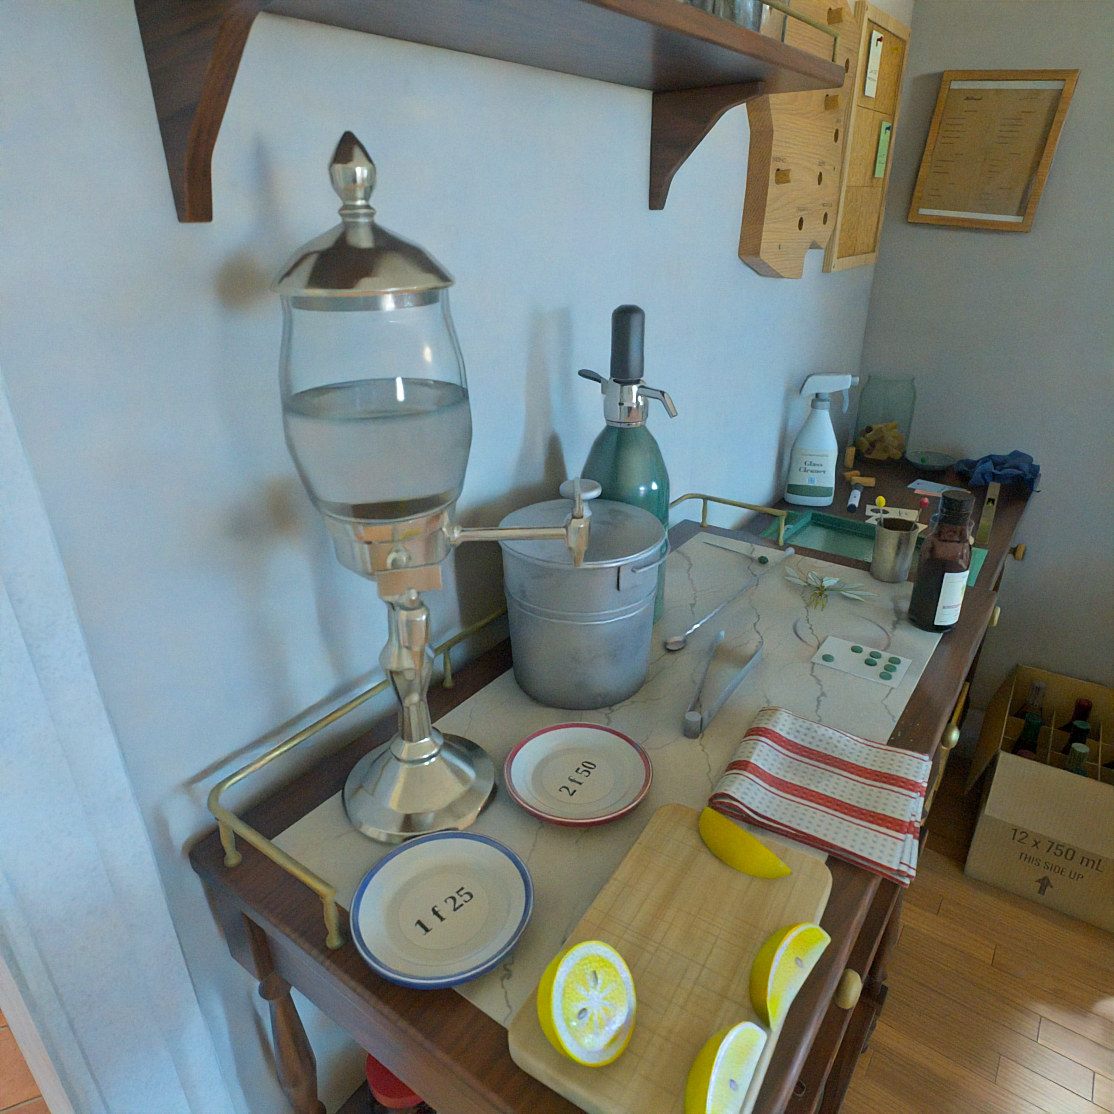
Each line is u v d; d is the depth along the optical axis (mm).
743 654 799
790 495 1465
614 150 813
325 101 530
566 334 821
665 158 860
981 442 1684
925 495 1503
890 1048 1273
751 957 461
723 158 1013
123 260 449
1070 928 1478
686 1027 422
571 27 532
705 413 1154
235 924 577
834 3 1103
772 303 1266
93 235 434
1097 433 1553
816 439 1409
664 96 838
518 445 799
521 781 612
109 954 533
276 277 436
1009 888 1551
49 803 474
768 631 841
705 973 451
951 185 1538
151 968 558
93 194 429
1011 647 1796
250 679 593
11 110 390
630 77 746
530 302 760
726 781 602
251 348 528
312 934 498
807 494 1448
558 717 705
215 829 599
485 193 675
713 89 805
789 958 443
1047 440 1609
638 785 604
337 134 543
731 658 792
